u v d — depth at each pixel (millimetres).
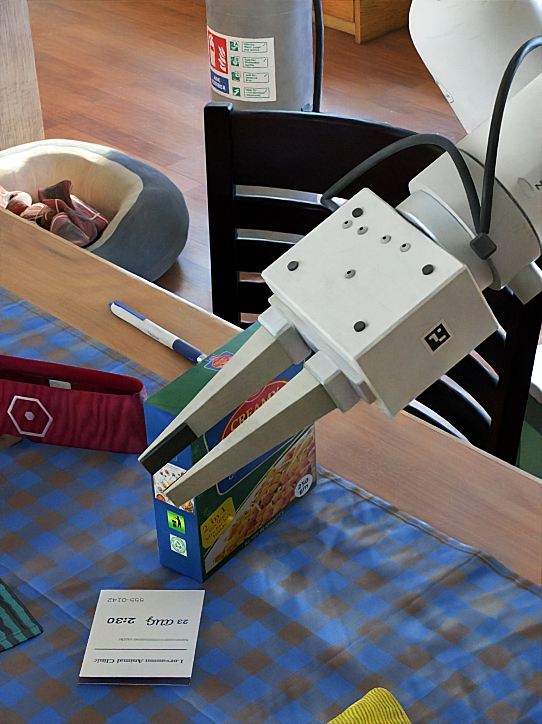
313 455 1130
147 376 1281
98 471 1175
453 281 814
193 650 1000
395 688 972
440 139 861
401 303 817
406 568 1067
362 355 809
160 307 1375
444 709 955
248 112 1607
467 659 990
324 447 1189
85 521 1125
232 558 1083
